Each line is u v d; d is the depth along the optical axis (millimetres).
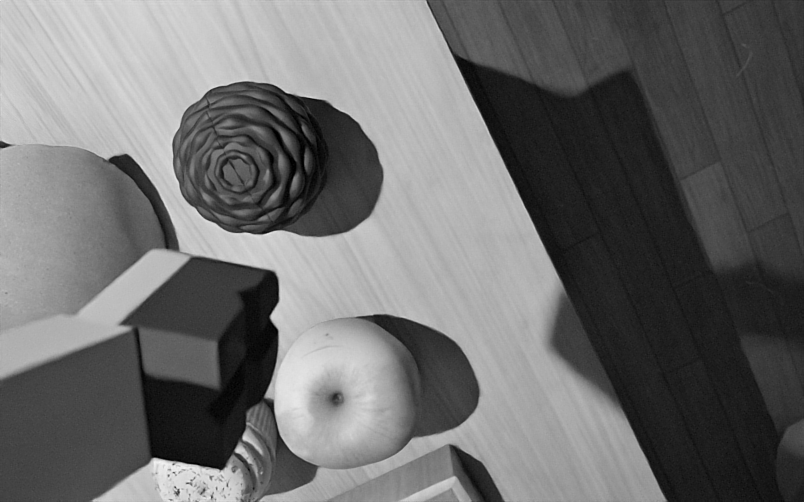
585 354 325
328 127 283
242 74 274
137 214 276
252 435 292
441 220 299
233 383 66
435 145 287
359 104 280
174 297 63
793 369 1234
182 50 270
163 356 59
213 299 63
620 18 1010
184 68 272
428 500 346
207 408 62
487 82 1034
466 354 322
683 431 1272
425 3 268
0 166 237
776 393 1251
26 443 53
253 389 73
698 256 1149
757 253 1151
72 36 266
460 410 333
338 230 298
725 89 1053
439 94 280
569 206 1109
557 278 311
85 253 254
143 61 270
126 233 269
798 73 1049
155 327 58
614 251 1140
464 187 294
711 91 1053
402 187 293
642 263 1149
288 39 270
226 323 60
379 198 294
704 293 1174
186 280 66
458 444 340
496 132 1062
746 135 1080
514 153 1074
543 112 1054
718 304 1182
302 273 305
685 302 1178
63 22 264
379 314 313
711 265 1156
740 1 1008
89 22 265
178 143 240
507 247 304
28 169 242
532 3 997
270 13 266
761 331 1204
